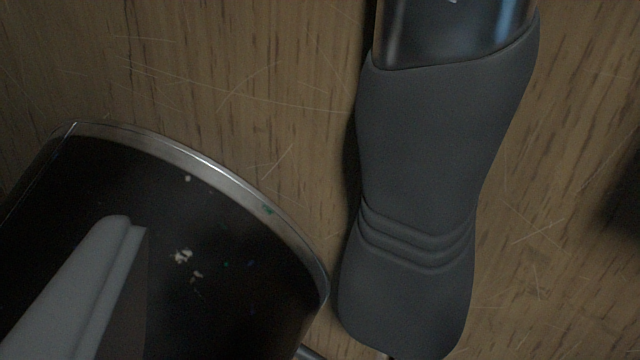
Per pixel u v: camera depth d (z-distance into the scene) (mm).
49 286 59
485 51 164
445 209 195
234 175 291
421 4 162
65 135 306
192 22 240
